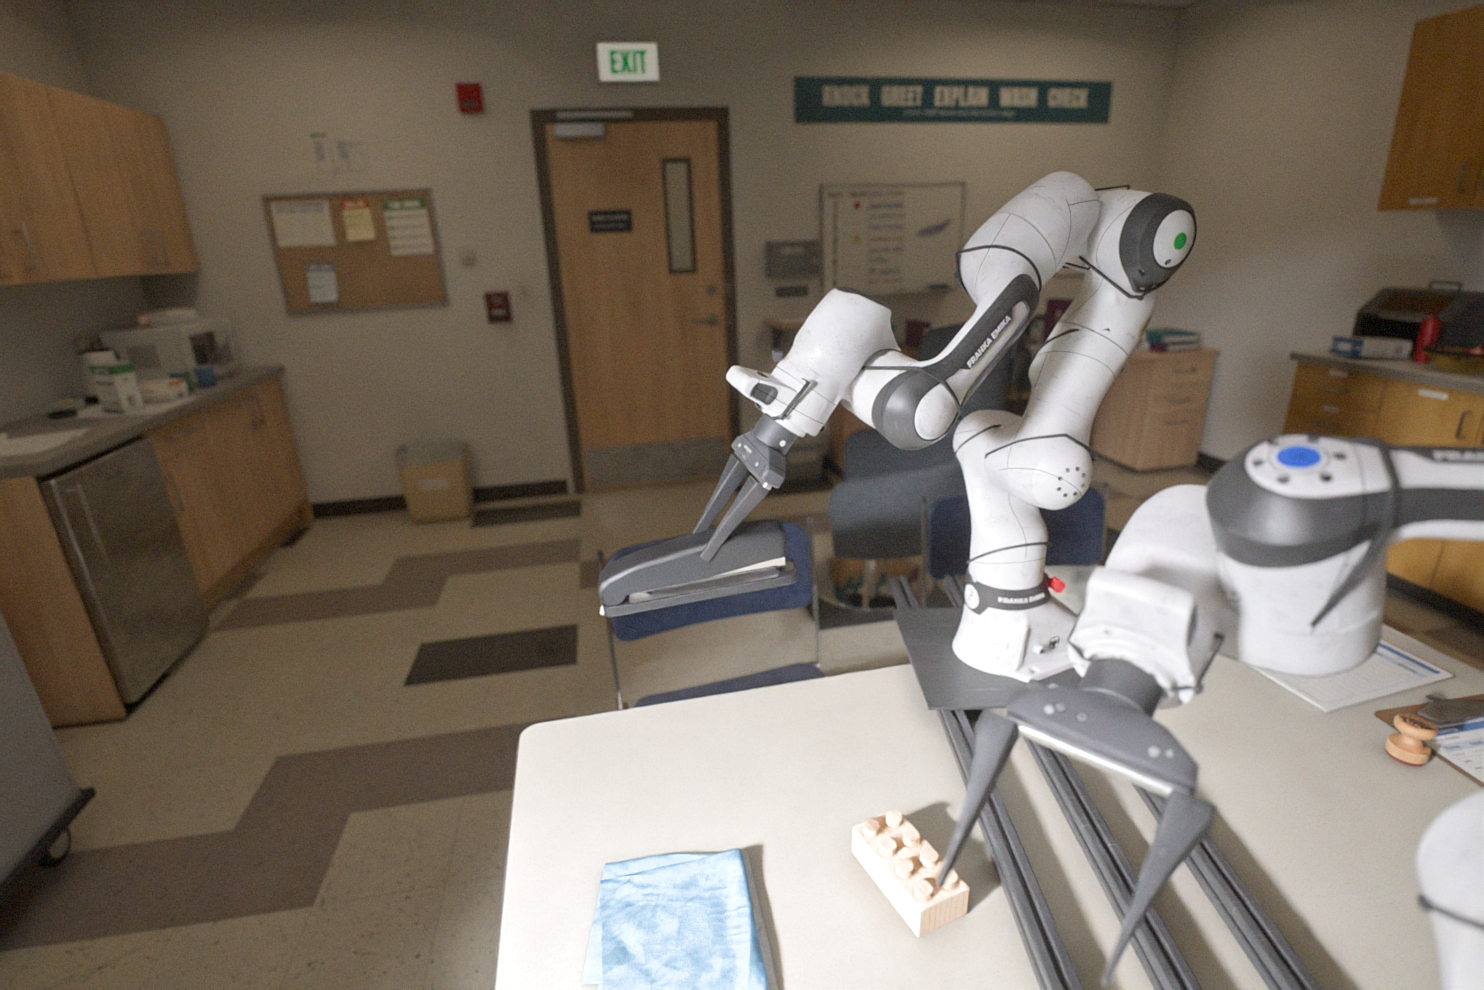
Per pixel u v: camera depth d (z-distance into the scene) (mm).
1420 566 2649
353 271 3746
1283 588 448
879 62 3919
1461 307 2660
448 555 3562
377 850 1795
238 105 3413
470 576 3321
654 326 4147
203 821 1899
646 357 4196
